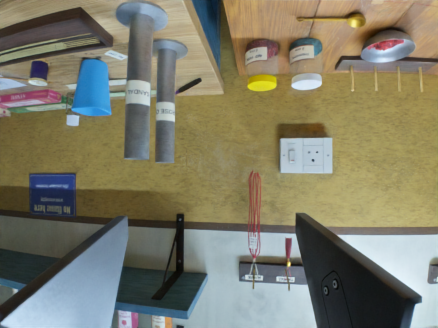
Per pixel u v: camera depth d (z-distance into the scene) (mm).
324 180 639
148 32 324
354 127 631
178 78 570
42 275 59
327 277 85
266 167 663
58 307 59
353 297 68
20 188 784
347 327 70
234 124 678
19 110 728
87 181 742
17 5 280
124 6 304
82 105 442
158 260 702
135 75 316
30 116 784
